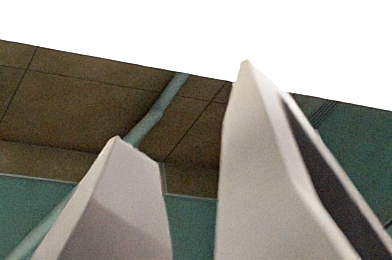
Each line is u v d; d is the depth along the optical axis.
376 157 1.687
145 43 0.312
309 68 0.336
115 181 0.140
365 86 0.351
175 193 2.128
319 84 0.346
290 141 0.114
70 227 0.129
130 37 0.308
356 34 0.322
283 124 0.119
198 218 2.128
